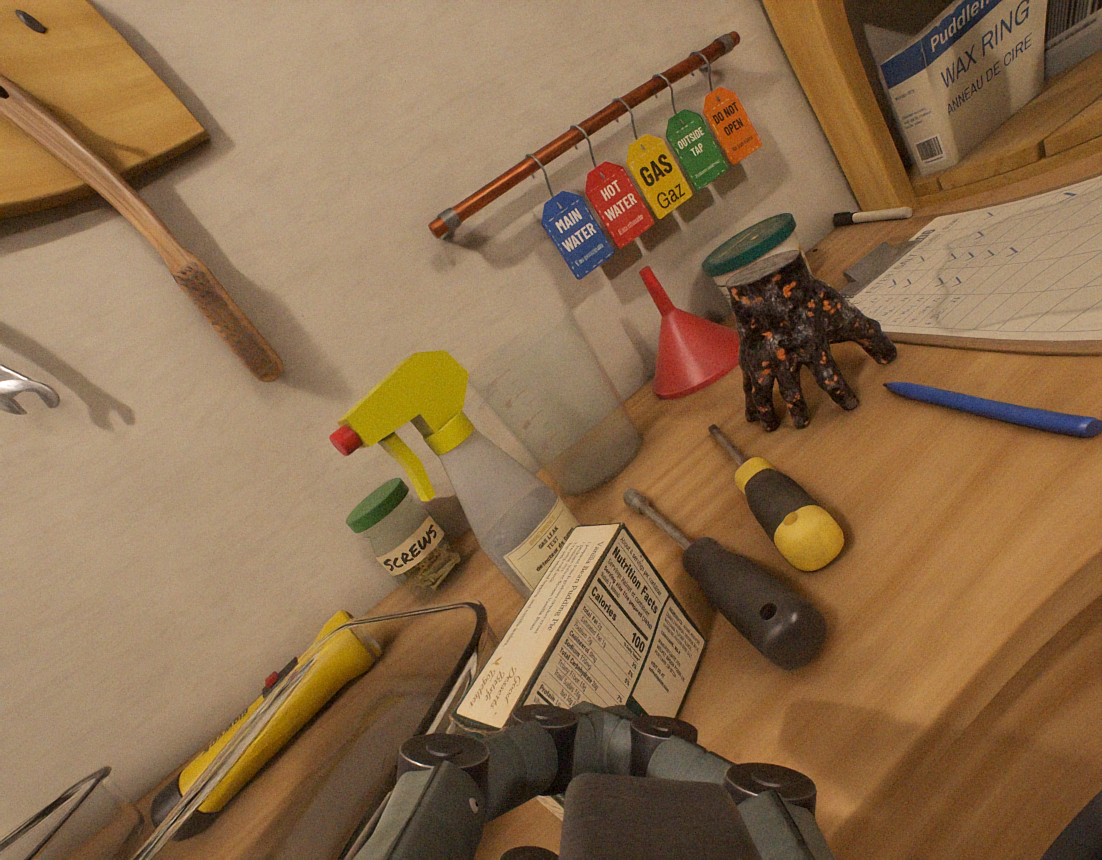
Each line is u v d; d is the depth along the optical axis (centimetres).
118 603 53.9
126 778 56.7
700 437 49.8
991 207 51.8
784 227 58.9
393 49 55.0
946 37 64.9
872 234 65.6
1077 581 22.1
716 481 42.7
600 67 62.4
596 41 61.8
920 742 20.3
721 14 66.3
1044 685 24.4
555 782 13.0
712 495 41.5
